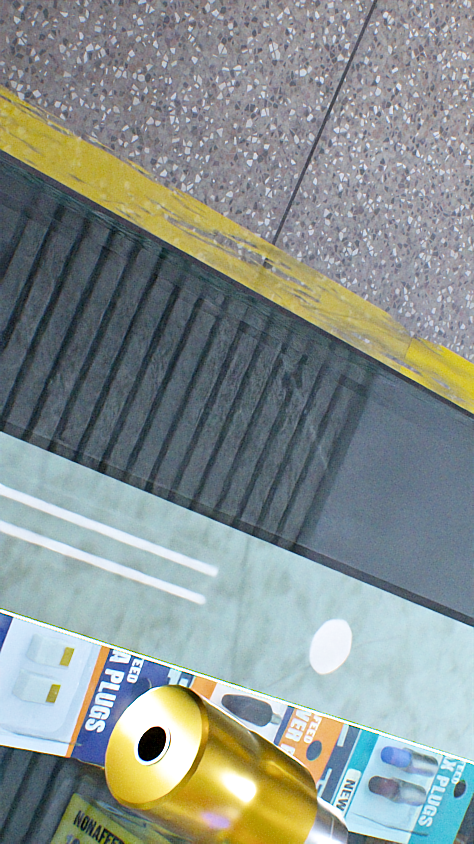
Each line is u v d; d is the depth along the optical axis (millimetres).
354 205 1490
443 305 1592
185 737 173
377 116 1483
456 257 1588
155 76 1324
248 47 1376
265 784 178
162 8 1313
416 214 1541
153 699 178
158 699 177
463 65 1536
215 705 179
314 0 1408
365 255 1512
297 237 1456
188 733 173
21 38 1241
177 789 170
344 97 1454
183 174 1363
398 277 1545
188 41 1336
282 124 1417
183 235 1378
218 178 1387
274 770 180
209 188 1384
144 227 1351
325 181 1462
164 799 170
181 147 1356
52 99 1270
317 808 188
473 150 1570
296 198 1446
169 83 1334
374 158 1492
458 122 1549
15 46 1239
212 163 1380
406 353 1573
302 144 1436
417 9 1484
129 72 1308
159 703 177
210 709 175
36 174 169
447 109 1536
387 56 1474
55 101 1272
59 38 1261
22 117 1257
